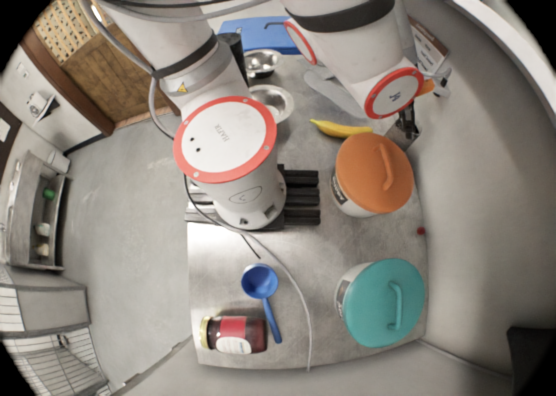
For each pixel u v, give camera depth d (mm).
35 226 858
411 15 234
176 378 265
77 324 847
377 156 329
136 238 1289
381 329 251
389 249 398
